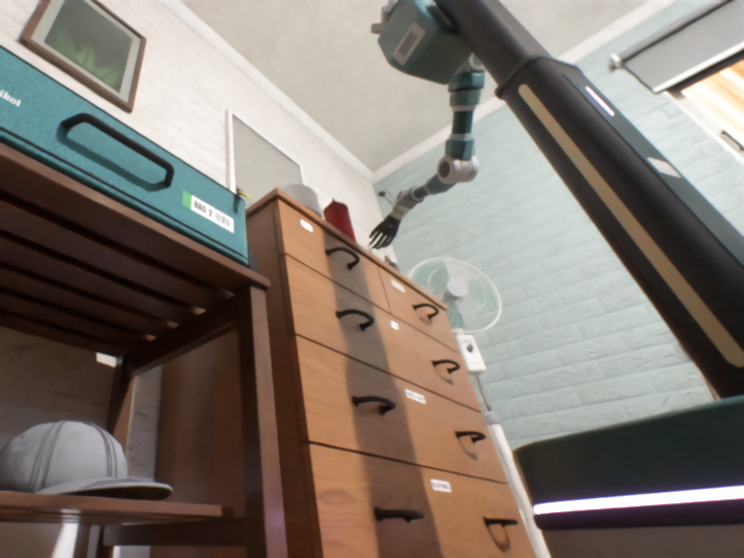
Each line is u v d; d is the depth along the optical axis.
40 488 0.470
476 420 1.160
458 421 1.072
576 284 1.910
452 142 1.326
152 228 0.562
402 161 2.939
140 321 0.790
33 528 0.710
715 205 1.664
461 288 1.881
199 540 0.548
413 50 1.138
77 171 0.520
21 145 0.481
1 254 0.607
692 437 0.419
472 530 0.862
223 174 1.704
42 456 0.493
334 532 0.593
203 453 0.812
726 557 0.384
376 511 0.673
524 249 2.135
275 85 2.488
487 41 0.940
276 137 2.277
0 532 0.678
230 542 0.510
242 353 0.621
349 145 2.864
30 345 0.858
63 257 0.631
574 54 2.305
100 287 0.685
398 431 0.844
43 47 1.283
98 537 0.716
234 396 0.810
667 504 0.428
